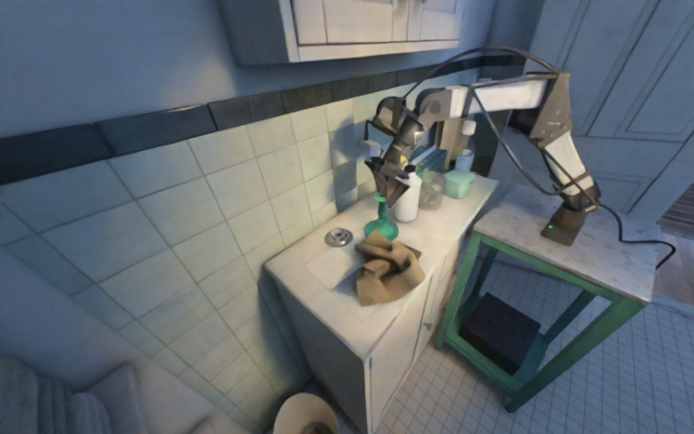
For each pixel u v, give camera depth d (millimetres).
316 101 558
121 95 324
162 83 351
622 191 1084
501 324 1003
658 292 1345
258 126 478
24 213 295
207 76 389
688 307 1257
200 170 428
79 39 282
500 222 702
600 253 578
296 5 296
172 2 329
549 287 1416
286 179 579
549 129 478
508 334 967
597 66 909
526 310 1305
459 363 1108
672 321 1207
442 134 1012
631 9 803
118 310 410
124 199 362
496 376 934
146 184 376
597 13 840
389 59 712
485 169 1545
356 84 635
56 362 377
